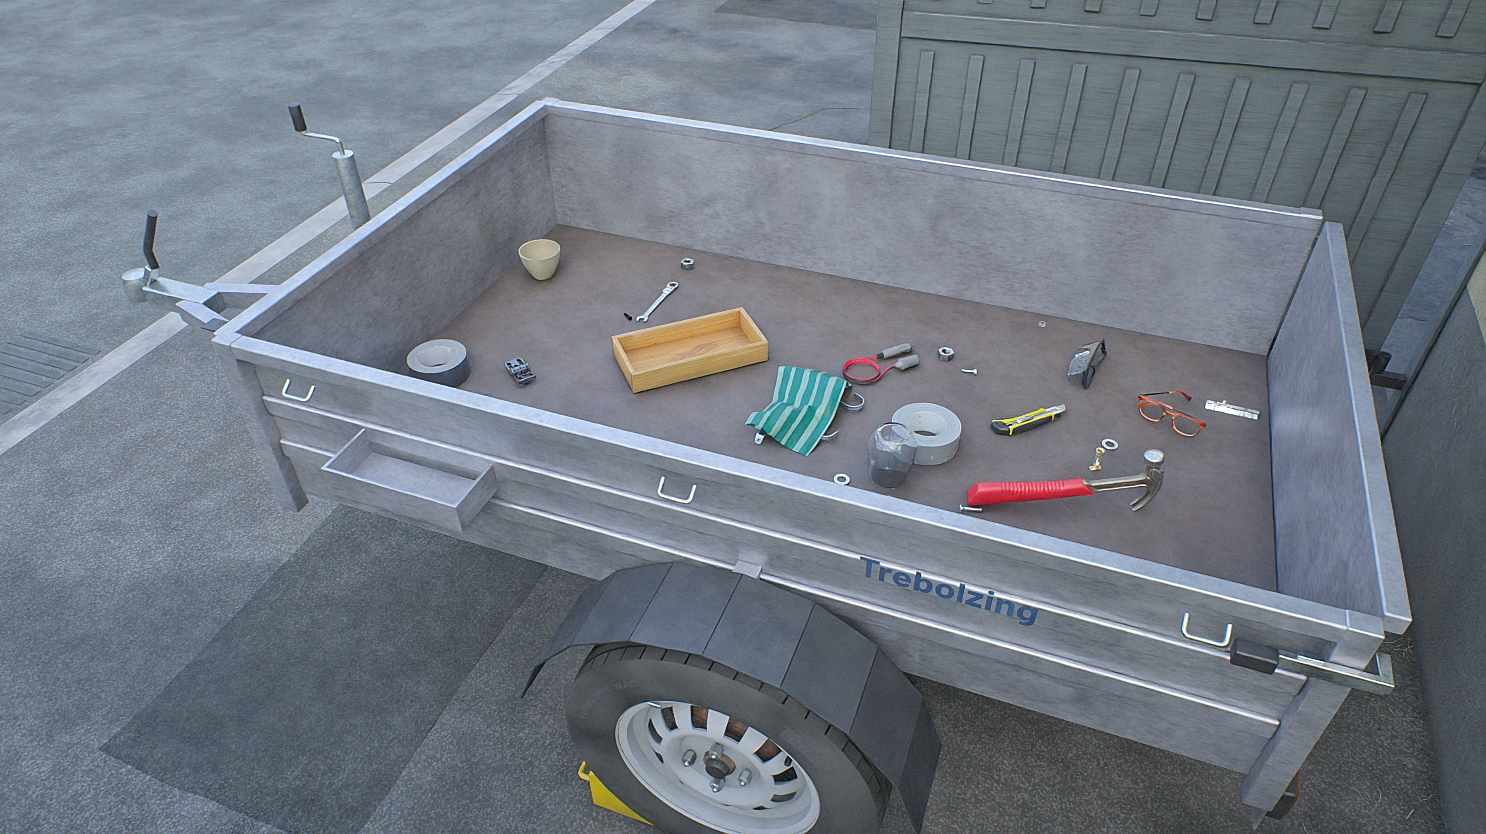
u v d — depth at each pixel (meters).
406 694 2.090
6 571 2.373
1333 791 1.900
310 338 1.862
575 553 1.685
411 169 4.056
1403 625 1.180
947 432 1.881
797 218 2.363
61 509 2.535
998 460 1.891
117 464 2.666
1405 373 2.573
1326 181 2.346
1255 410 2.000
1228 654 1.282
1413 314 3.157
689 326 2.185
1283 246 1.993
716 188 2.394
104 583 2.339
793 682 1.383
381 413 1.644
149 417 2.822
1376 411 2.781
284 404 1.713
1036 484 1.763
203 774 1.952
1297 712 1.269
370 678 2.122
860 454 1.909
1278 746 1.317
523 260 2.371
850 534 1.411
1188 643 1.296
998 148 2.522
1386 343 3.036
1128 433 1.949
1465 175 2.252
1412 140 2.247
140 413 2.836
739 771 1.644
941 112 2.506
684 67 4.923
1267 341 2.124
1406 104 2.200
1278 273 2.029
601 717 1.631
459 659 2.158
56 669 2.151
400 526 2.474
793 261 2.441
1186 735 1.410
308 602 2.287
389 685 2.108
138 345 3.113
